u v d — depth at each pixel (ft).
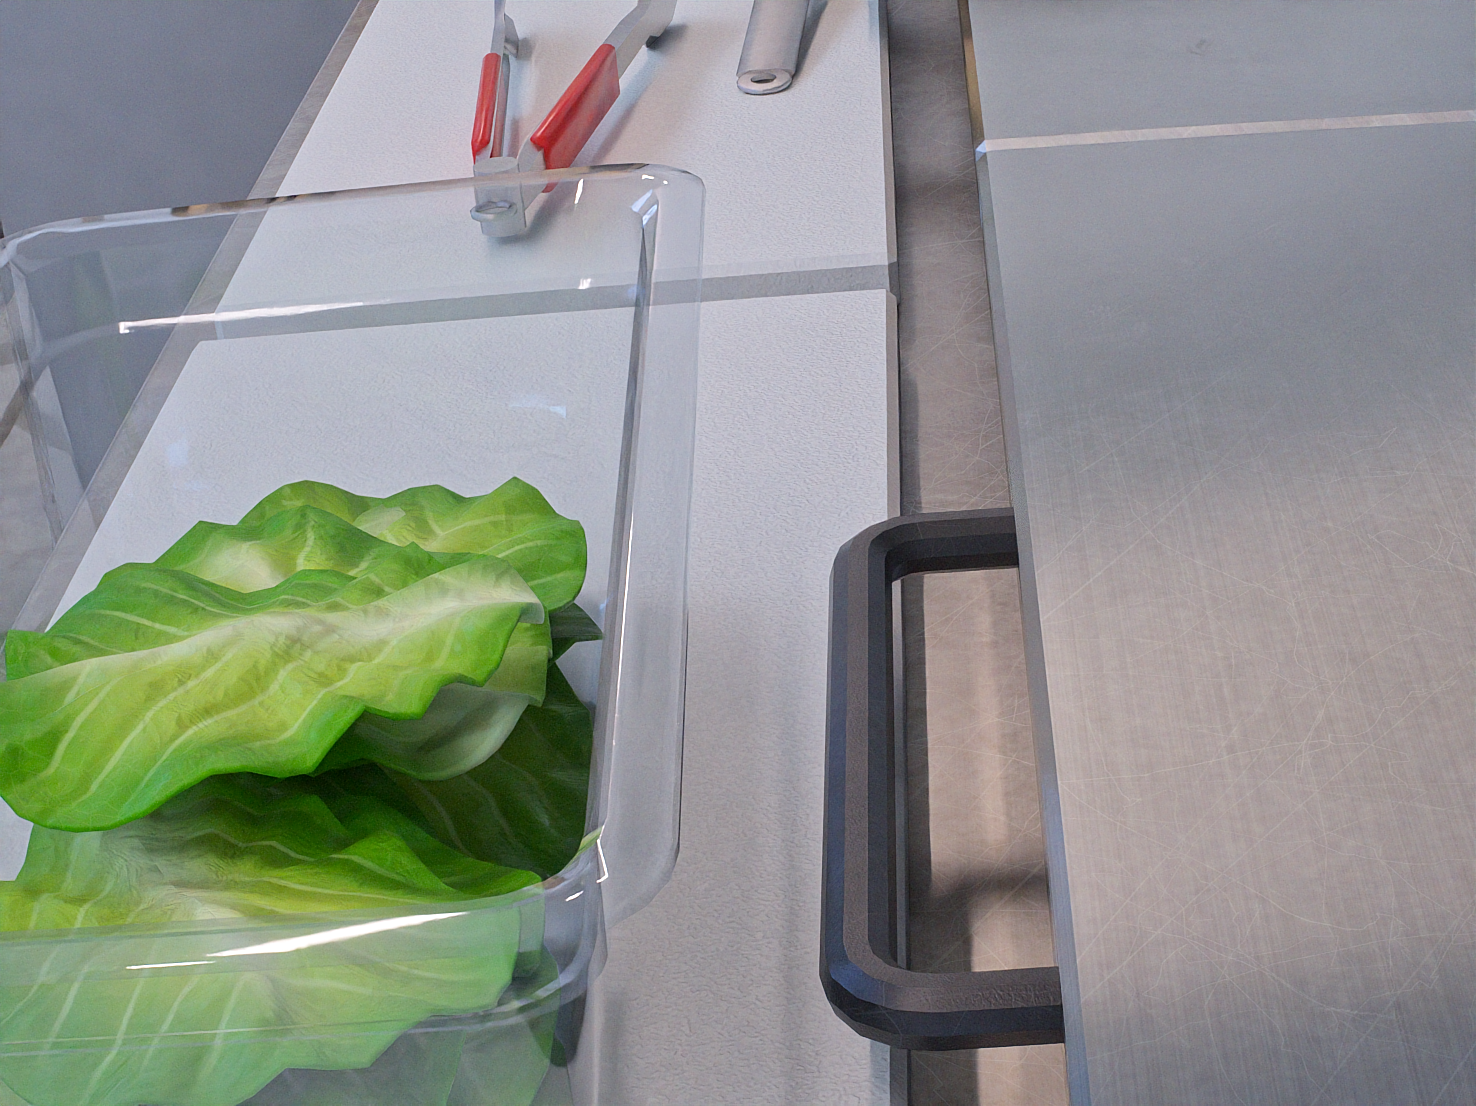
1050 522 2.106
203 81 7.628
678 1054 1.777
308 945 1.588
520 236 3.095
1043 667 1.920
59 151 7.573
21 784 1.692
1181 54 3.069
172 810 1.780
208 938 1.605
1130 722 1.844
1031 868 2.045
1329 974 1.582
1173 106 2.916
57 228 7.656
